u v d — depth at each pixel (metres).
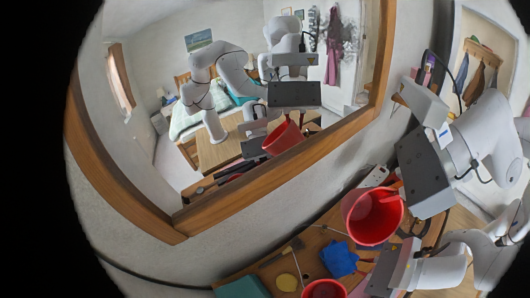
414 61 0.495
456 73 1.495
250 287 0.230
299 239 0.388
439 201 0.123
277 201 0.281
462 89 1.438
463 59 1.222
